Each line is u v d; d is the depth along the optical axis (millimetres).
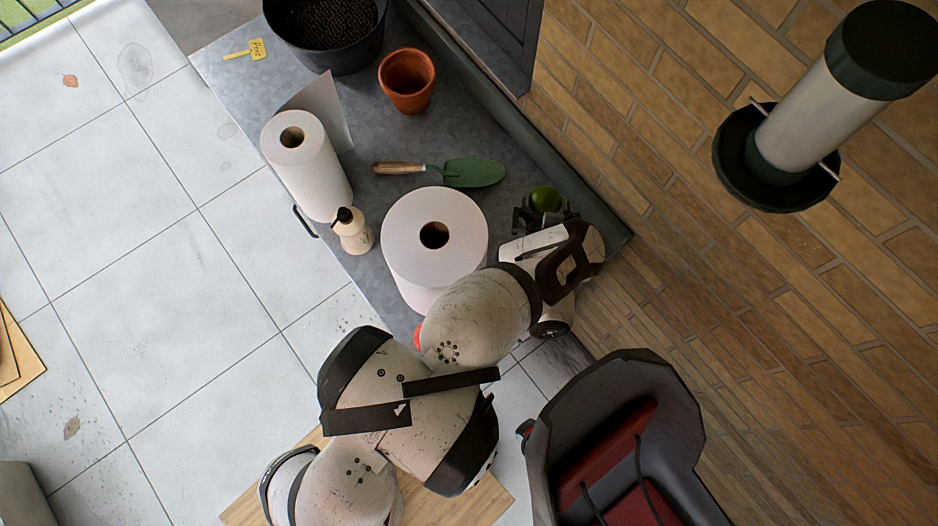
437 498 1185
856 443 1018
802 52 640
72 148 2372
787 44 649
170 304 2155
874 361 849
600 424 849
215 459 1978
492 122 1417
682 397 836
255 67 1480
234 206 2277
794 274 877
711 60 755
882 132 619
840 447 1069
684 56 790
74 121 2412
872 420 940
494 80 1344
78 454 1993
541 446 723
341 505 617
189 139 2376
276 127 1103
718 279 1062
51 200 2299
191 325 2128
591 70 993
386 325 1261
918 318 733
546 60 1096
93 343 2114
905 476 960
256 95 1454
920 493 955
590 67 990
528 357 2067
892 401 871
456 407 631
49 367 2089
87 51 2522
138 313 2146
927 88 555
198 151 2357
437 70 1468
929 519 979
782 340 1011
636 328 1549
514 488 1931
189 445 1994
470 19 1285
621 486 1201
